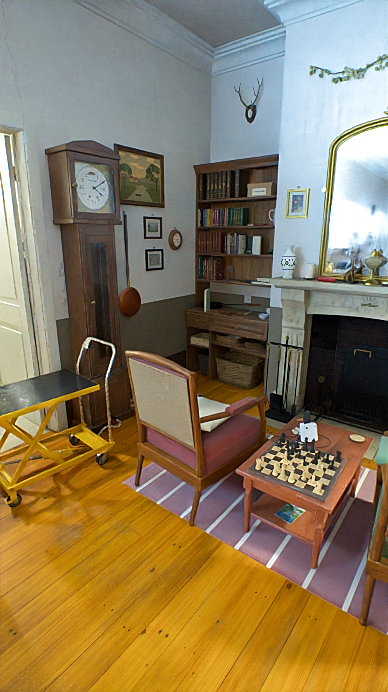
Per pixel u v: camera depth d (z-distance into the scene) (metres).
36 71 2.404
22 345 3.036
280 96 3.393
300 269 3.220
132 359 2.121
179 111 3.507
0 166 2.621
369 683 1.326
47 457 2.525
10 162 2.539
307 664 1.394
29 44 2.334
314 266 3.034
